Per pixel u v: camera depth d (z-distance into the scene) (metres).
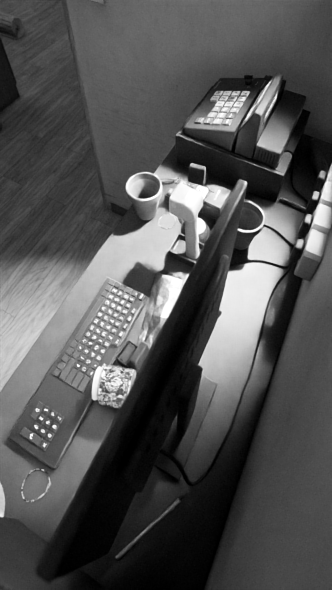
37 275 2.041
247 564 0.390
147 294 0.913
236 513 0.586
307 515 0.270
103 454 0.338
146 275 0.943
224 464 0.711
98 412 0.760
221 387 0.792
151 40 1.334
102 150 1.929
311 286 0.728
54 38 3.506
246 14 1.114
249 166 1.033
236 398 0.779
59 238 2.184
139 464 0.406
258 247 0.998
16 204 2.329
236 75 1.269
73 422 0.735
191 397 0.535
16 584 0.396
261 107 0.932
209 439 0.735
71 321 0.871
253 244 1.003
